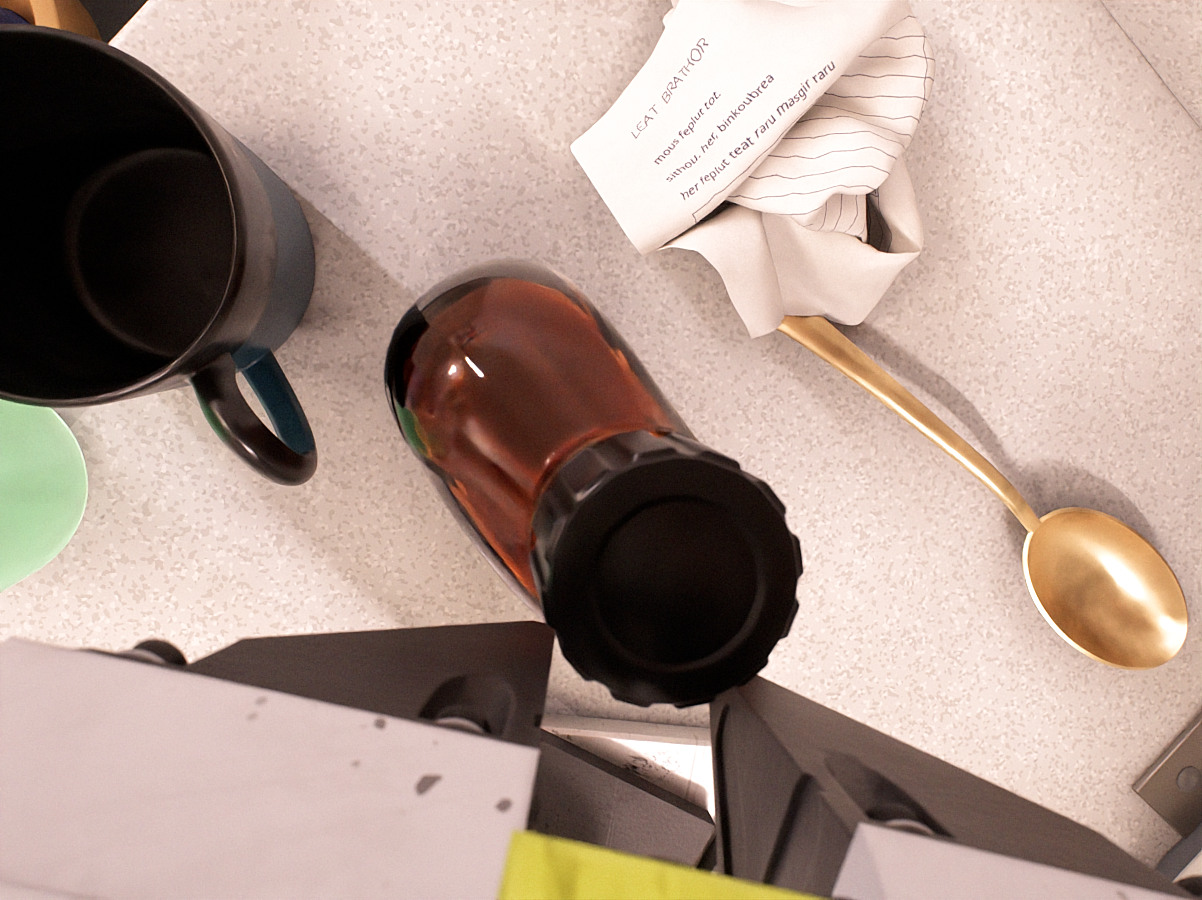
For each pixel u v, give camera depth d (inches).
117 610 11.44
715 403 12.38
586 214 11.71
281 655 3.17
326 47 10.90
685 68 10.47
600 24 11.40
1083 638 13.33
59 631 11.36
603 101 11.54
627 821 12.00
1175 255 13.23
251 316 8.40
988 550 13.42
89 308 10.62
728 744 4.52
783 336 12.40
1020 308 12.94
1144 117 12.83
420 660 3.55
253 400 11.34
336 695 2.84
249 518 11.54
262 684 2.78
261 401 10.13
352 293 11.36
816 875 2.83
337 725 2.48
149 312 10.76
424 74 11.13
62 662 2.49
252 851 2.01
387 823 2.18
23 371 8.05
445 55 11.14
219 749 2.30
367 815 2.19
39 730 2.23
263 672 2.91
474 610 12.22
